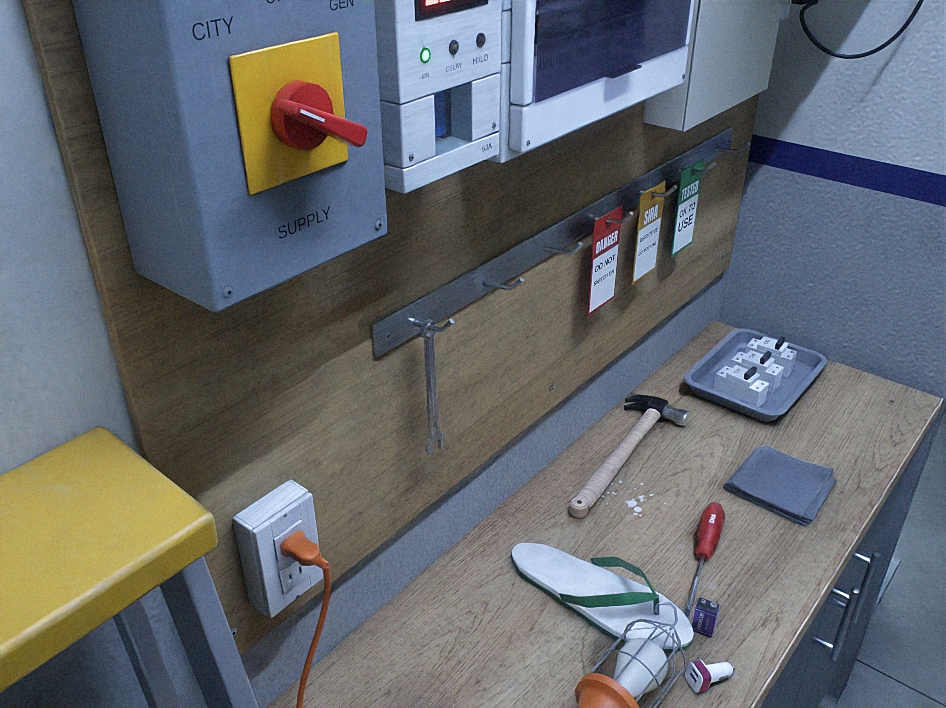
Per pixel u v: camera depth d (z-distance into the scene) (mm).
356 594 1049
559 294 1162
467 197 929
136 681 807
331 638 1039
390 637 1061
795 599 1111
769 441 1390
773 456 1329
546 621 1082
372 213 674
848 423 1430
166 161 545
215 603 661
